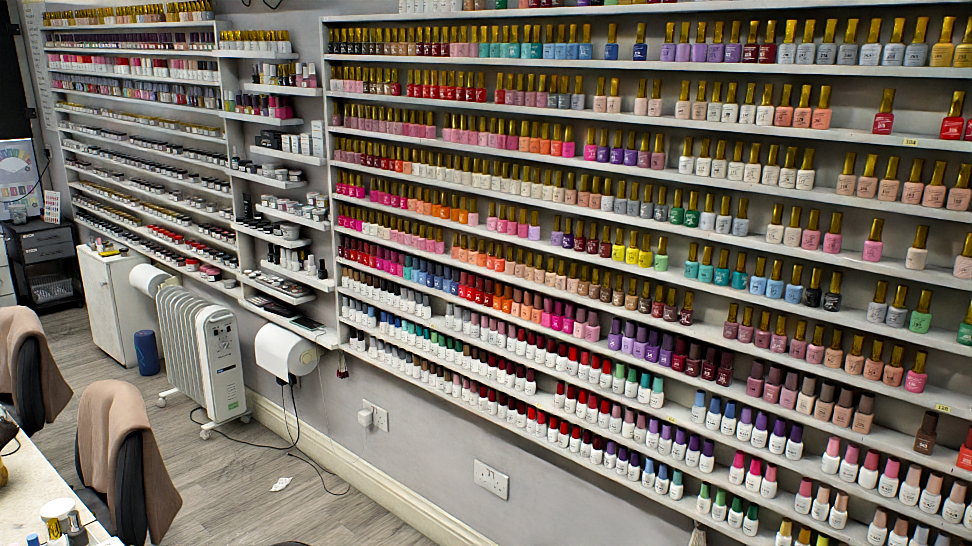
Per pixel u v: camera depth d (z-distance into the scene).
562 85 1.630
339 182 2.341
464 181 1.918
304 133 2.417
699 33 1.381
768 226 1.369
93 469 2.008
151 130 3.415
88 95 3.696
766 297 1.402
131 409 1.841
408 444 2.513
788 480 1.526
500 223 1.860
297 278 2.582
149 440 1.854
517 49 1.700
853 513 1.444
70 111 3.943
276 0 2.447
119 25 3.223
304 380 2.937
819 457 1.460
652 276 1.565
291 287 2.772
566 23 1.650
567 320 1.778
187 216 3.356
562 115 1.633
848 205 1.252
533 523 2.143
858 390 1.380
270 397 3.195
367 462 2.733
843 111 1.285
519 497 2.161
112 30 3.460
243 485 2.815
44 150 4.579
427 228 2.164
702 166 1.436
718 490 1.595
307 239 2.643
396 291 2.261
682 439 1.630
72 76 3.836
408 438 2.504
